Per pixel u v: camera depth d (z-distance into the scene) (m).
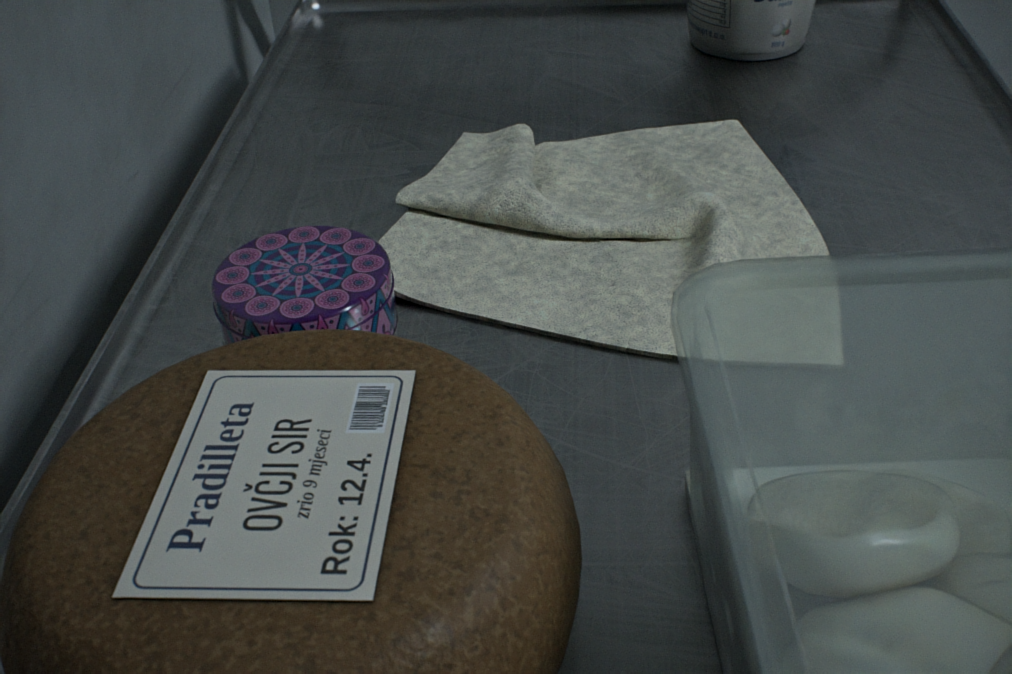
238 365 0.376
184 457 0.339
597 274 0.541
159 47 0.780
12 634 0.304
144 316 0.532
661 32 0.794
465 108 0.707
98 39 0.682
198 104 0.859
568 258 0.555
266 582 0.299
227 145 0.667
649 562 0.396
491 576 0.301
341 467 0.333
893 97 0.693
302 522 0.315
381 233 0.587
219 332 0.521
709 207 0.555
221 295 0.485
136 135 0.739
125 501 0.327
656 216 0.561
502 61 0.765
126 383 0.493
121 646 0.285
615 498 0.423
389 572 0.301
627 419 0.459
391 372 0.368
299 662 0.279
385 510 0.318
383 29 0.822
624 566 0.395
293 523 0.315
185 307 0.539
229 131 0.671
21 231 0.588
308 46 0.802
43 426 0.611
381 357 0.377
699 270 0.527
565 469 0.437
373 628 0.286
